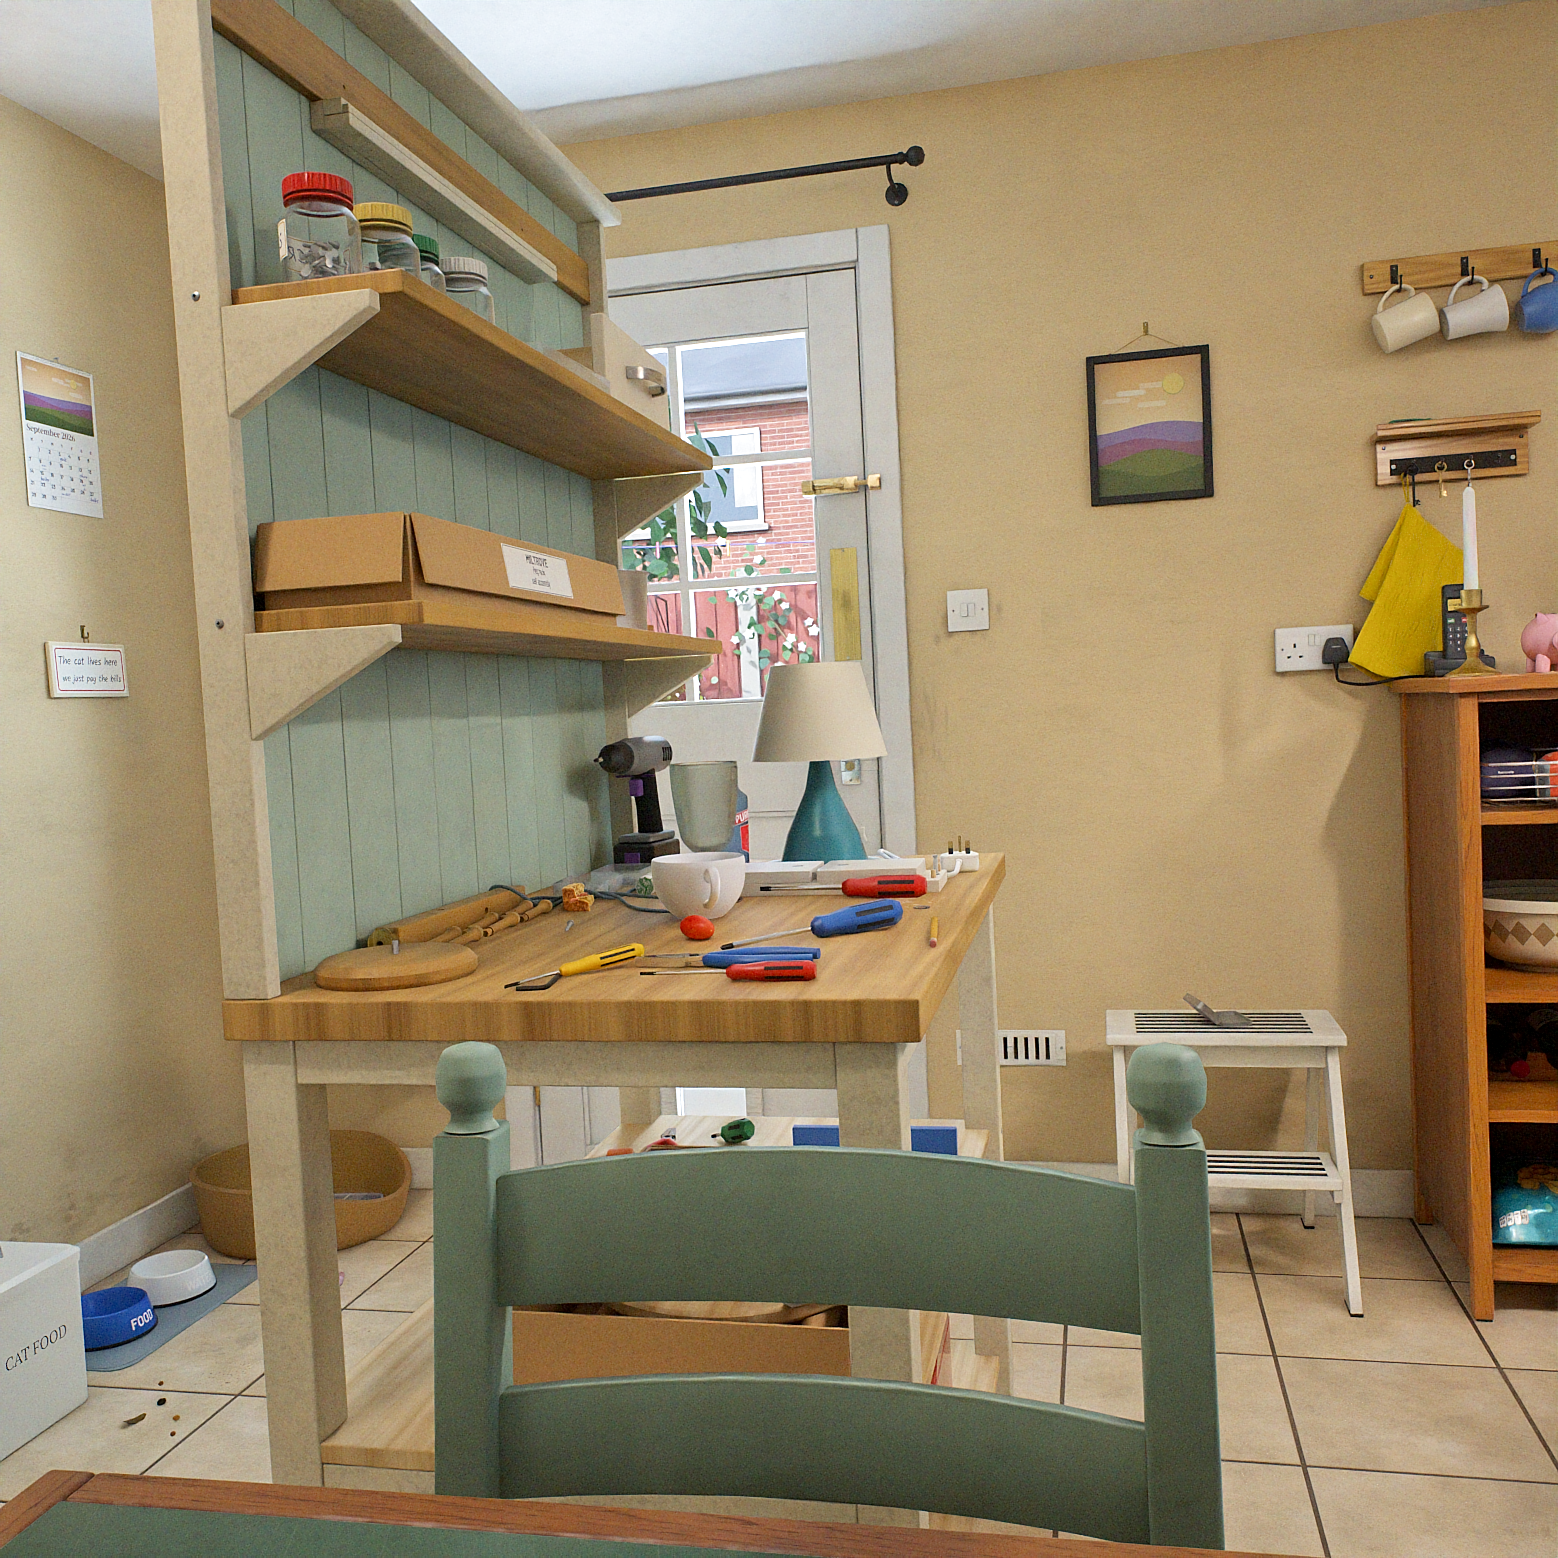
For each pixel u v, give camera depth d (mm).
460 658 1667
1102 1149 2983
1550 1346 2280
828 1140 1934
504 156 1847
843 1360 1198
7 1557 696
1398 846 2817
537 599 1432
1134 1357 2310
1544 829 2720
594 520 2132
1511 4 2682
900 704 3002
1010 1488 750
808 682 1891
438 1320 799
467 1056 806
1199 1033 2599
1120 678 2915
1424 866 2644
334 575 1194
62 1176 2787
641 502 2115
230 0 1241
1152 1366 716
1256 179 2799
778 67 2785
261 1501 733
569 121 2987
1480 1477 1923
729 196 3032
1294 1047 2594
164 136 1172
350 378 1434
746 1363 1215
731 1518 695
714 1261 796
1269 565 2838
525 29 2582
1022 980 2998
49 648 2790
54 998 2783
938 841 3019
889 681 3004
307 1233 1219
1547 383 2708
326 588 1213
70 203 2914
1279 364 2810
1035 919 2984
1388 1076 2848
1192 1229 715
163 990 3102
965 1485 758
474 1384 793
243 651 1186
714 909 1524
